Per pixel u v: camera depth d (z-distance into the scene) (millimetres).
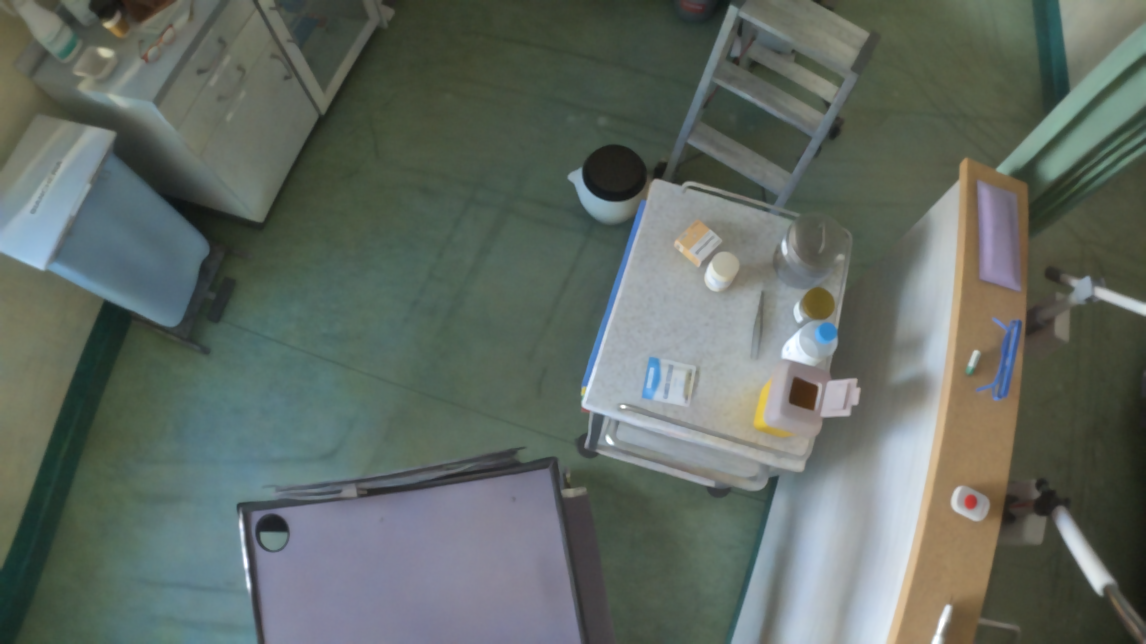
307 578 965
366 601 955
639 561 1962
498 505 1001
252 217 2190
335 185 2369
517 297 2223
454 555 978
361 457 2067
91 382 2146
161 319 1977
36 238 1381
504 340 2179
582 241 2282
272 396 2130
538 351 2167
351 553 978
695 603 1918
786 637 1372
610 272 2246
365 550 980
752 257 1319
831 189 2338
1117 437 2023
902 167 2370
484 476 1010
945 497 925
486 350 2170
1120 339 2143
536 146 2401
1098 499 1955
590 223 2302
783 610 1465
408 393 2129
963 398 972
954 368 987
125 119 1626
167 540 1975
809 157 1857
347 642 935
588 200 2099
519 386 2132
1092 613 1829
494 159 2387
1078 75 2340
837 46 1632
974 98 2486
